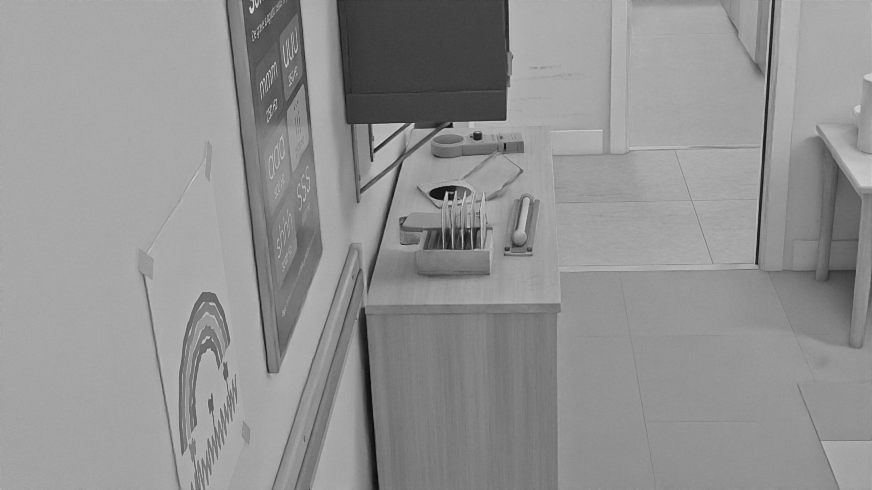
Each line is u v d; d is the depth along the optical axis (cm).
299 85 147.0
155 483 93.5
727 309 396.5
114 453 84.5
